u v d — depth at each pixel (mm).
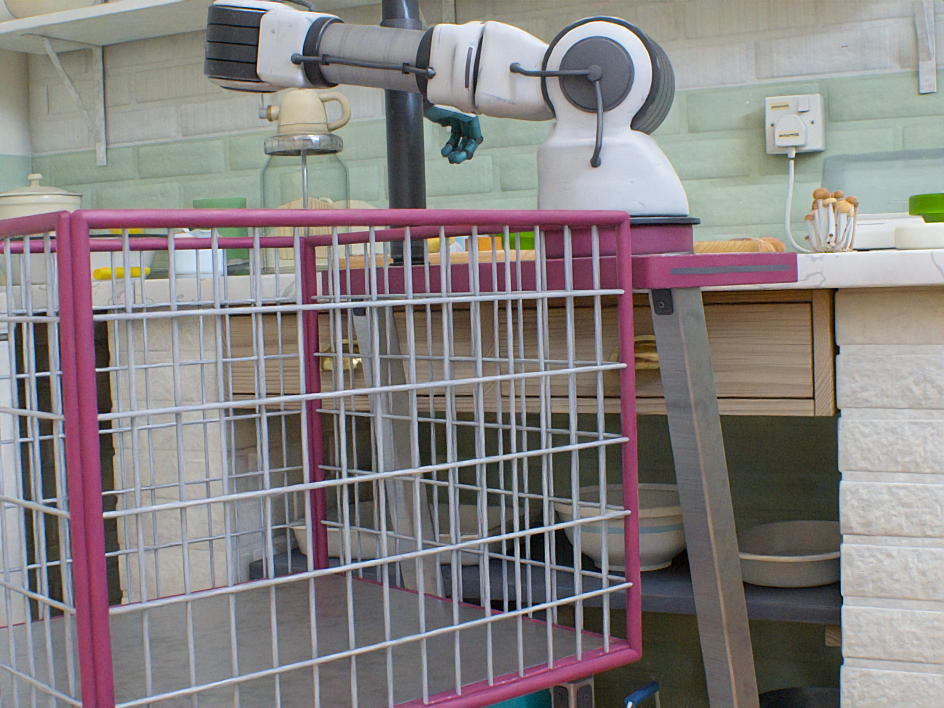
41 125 2868
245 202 2481
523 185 2369
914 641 1604
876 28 2083
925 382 1582
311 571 1016
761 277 1332
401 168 1615
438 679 1148
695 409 1283
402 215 1057
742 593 1332
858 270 1556
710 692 1352
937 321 1572
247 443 2107
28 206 2614
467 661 1199
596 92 1358
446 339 1095
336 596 1467
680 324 1270
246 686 1144
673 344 1281
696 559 1324
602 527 1212
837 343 1629
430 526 1689
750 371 1668
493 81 1410
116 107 2774
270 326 1987
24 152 2872
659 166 1366
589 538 1922
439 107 1994
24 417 2557
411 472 1069
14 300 2017
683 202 1392
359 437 2391
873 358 1609
